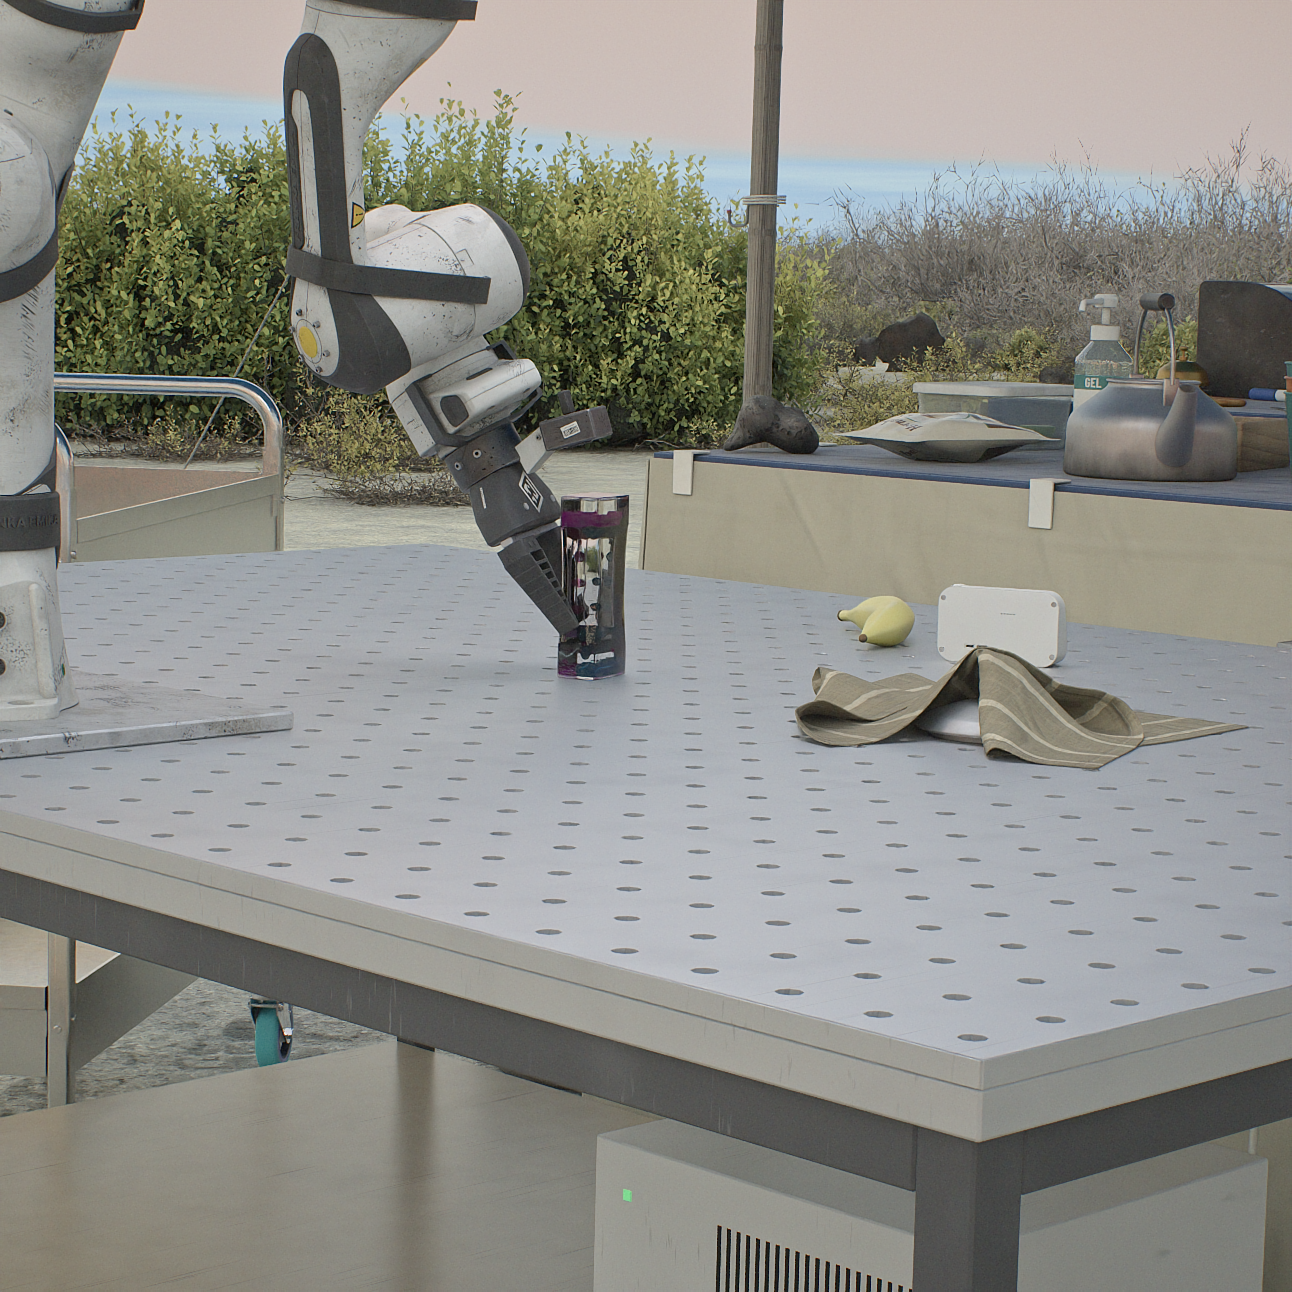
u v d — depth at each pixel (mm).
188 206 19535
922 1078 1257
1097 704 2136
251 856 1619
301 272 2216
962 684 2130
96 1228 2807
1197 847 1712
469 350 2343
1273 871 1647
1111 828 1765
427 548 3423
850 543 3671
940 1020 1297
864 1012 1308
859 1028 1280
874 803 1830
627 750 2010
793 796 1848
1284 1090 1401
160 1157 3034
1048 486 3454
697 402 19341
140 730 1979
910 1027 1284
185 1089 3286
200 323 18609
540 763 1948
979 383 4226
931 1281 1274
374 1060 3425
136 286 18963
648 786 1871
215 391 4127
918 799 1848
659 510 3895
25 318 1986
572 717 2153
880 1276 2218
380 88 2164
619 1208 2412
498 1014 1459
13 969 3877
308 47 2155
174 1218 2842
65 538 3296
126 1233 2795
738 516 3799
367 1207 2889
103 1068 4252
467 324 2266
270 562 3218
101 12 1982
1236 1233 2386
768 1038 1318
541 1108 3245
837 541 3686
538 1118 3207
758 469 3773
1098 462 3561
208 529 3819
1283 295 4489
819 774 1932
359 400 18640
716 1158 2368
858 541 3662
